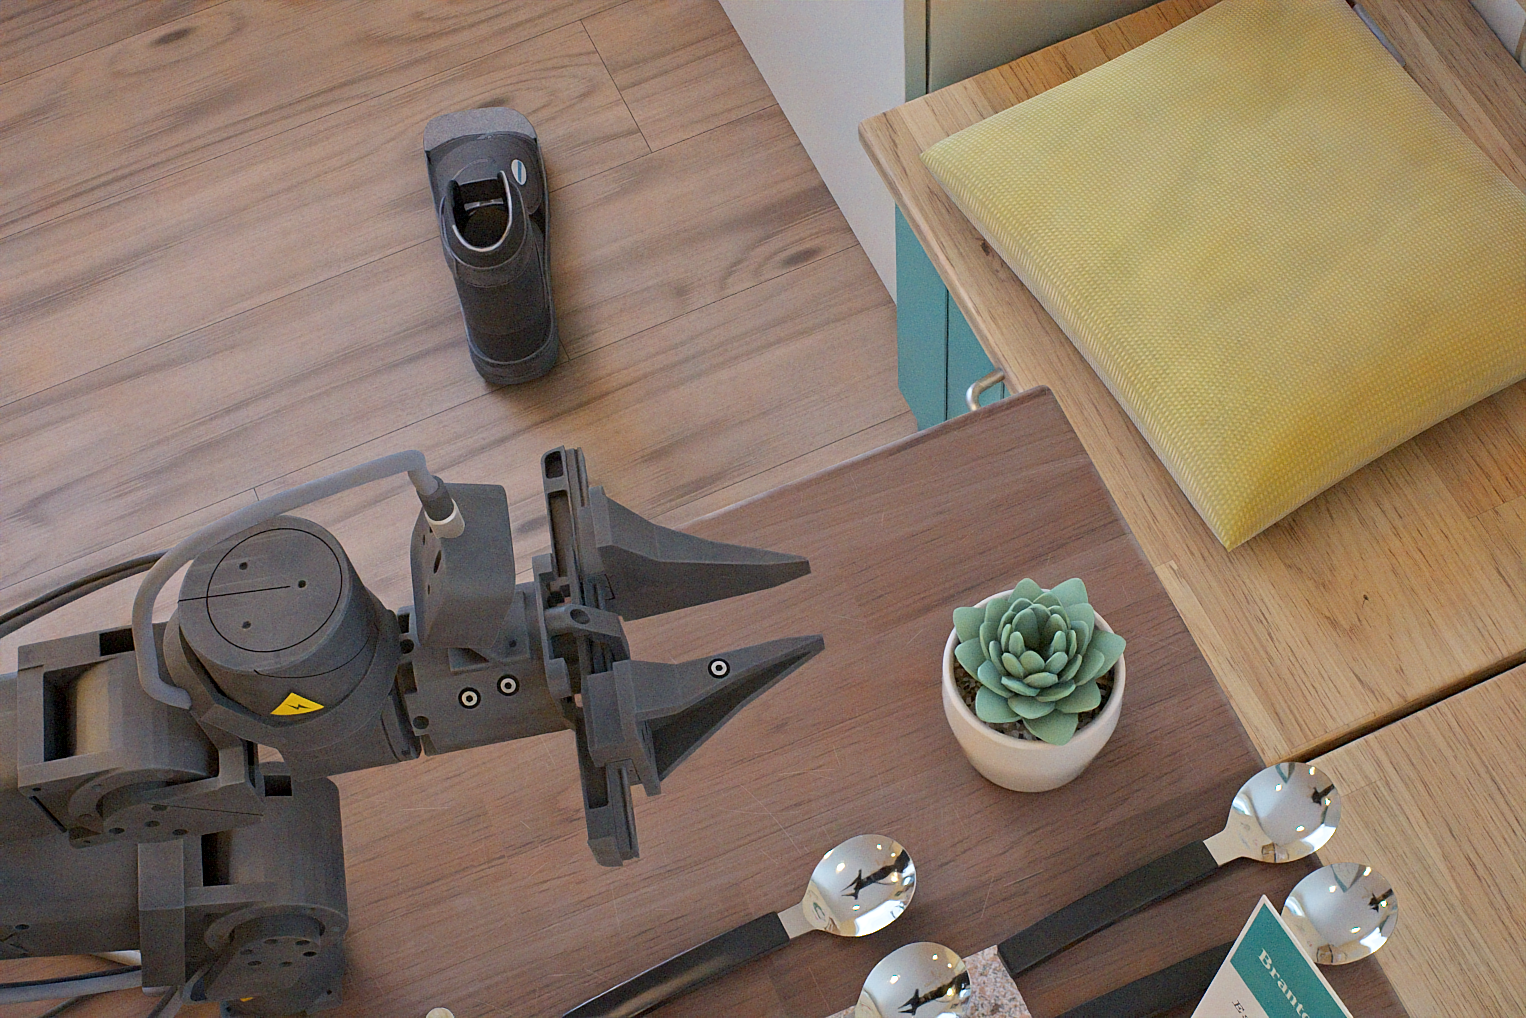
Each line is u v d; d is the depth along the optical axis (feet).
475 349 7.101
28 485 7.120
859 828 3.827
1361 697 4.949
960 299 5.503
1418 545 5.113
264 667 2.780
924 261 6.046
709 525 4.111
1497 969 4.656
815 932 3.747
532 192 7.295
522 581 6.875
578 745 2.984
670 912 3.775
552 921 3.778
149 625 2.737
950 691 3.698
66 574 6.966
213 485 7.087
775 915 3.726
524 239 6.760
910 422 7.065
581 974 3.734
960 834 3.813
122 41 7.942
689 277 7.360
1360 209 5.183
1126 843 3.791
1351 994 3.654
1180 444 5.047
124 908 3.332
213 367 7.291
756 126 7.630
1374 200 5.193
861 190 6.754
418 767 3.919
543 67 7.793
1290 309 5.073
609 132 7.649
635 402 7.150
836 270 7.343
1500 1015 4.612
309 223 7.536
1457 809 4.819
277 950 3.407
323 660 2.810
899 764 3.877
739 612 4.026
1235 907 3.730
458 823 3.868
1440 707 4.929
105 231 7.563
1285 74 5.391
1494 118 5.650
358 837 3.865
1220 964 3.642
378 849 3.853
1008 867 3.782
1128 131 5.332
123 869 3.351
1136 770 3.850
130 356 7.326
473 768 3.913
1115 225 5.220
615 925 3.770
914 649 3.976
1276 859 3.743
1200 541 5.145
